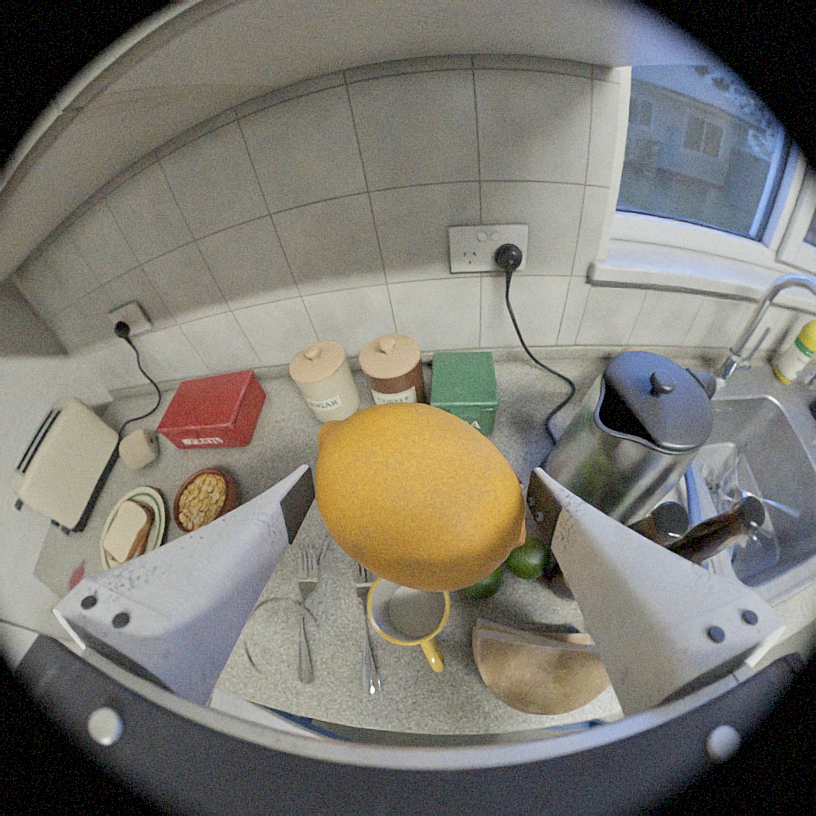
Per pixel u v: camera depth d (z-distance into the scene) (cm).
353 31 11.9
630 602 5.0
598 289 44.8
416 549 9.6
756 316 34.1
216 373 64.9
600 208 34.2
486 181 33.9
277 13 6.9
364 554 10.4
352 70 22.9
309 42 12.3
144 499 47.3
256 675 29.8
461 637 31.5
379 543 10.0
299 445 52.6
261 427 56.5
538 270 43.7
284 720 37.1
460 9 9.4
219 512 40.2
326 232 40.7
